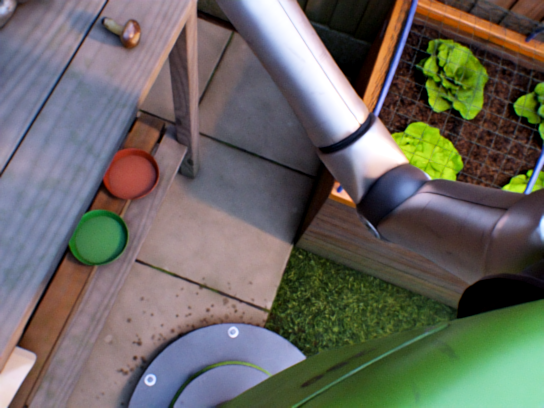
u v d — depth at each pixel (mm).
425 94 1288
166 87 1656
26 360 1093
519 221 318
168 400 1310
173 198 1538
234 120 1650
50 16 715
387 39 1239
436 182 494
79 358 1151
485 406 140
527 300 229
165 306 1433
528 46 1292
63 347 1154
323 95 525
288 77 520
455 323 193
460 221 398
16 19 706
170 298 1442
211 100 1662
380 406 140
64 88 682
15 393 1112
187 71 1016
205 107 1651
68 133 663
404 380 146
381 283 1539
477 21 1296
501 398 142
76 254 1207
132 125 1375
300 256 1533
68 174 645
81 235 1238
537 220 304
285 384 258
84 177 647
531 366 146
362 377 161
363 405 142
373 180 565
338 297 1508
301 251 1539
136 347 1388
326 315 1486
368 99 1176
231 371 1264
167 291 1447
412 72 1305
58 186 638
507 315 164
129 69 705
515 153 1269
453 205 420
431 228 438
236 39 1751
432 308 1536
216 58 1716
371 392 146
